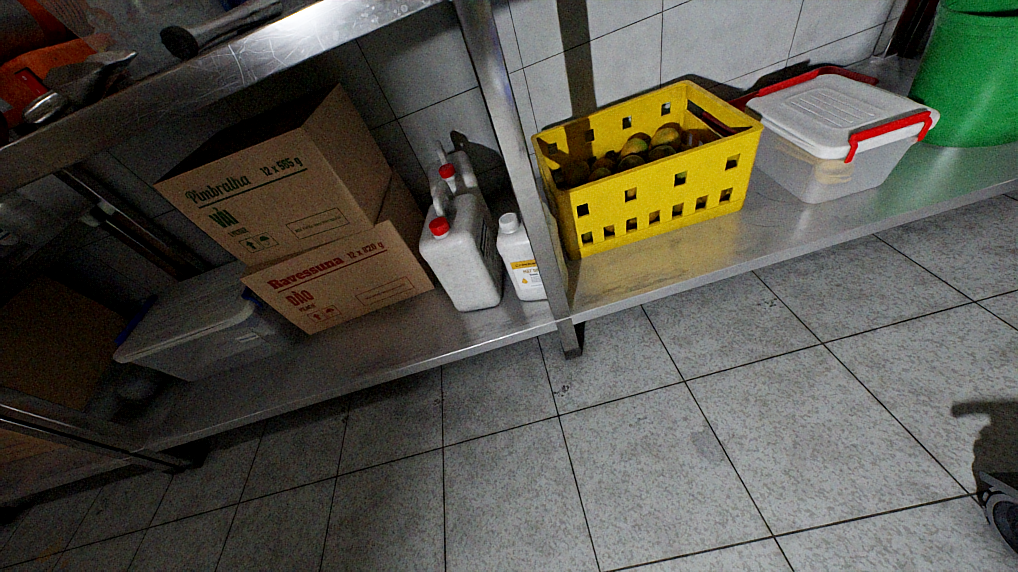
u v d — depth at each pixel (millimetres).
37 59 567
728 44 1013
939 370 656
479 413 885
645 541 624
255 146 651
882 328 732
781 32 1010
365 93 970
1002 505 488
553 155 1028
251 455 1018
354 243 836
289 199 733
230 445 1068
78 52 627
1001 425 583
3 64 563
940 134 768
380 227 820
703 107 873
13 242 969
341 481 879
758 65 1067
